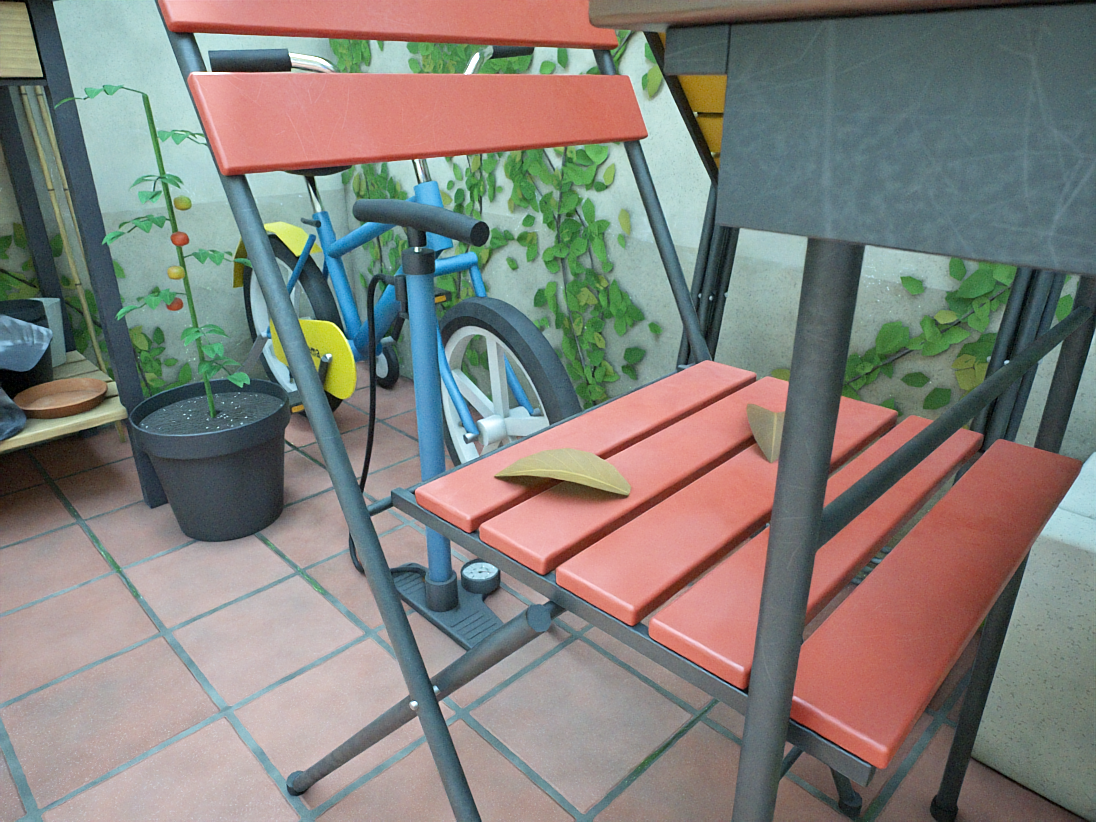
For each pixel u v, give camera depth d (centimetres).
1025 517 45.0
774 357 115.0
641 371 135.3
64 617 106.8
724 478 49.5
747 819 32.1
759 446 53.9
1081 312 54.4
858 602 37.7
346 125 51.1
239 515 123.0
